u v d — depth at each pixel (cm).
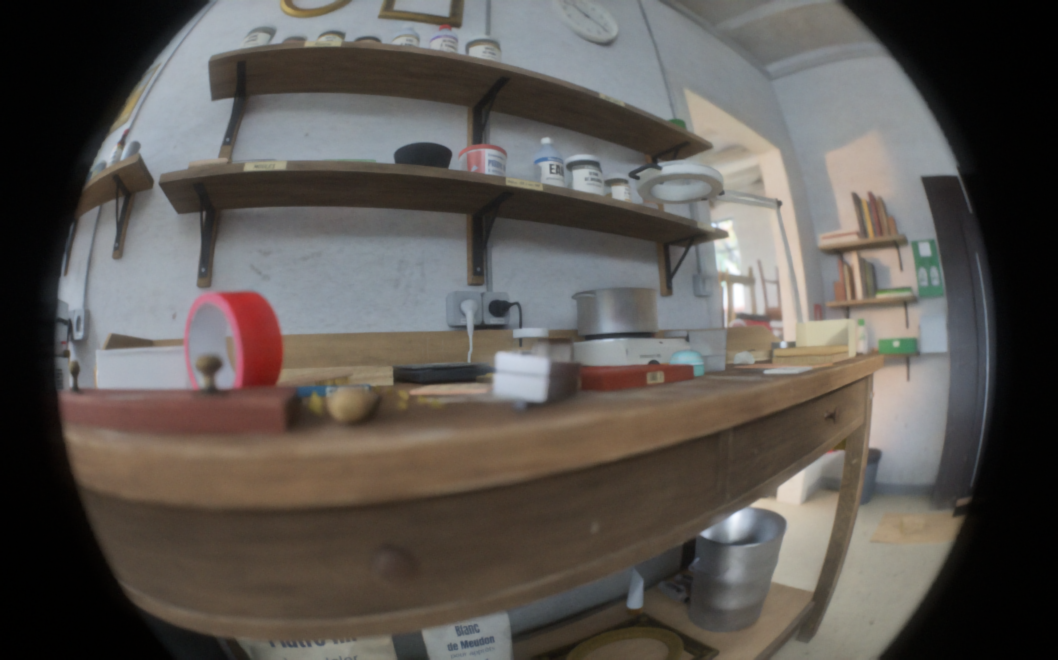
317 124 82.4
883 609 66.0
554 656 82.7
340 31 67.8
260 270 77.5
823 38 144.8
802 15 130.6
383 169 69.5
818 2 96.6
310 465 19.7
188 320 31.0
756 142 191.7
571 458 27.6
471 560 28.3
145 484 14.1
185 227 66.8
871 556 108.3
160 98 53.6
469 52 85.5
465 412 32.9
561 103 99.1
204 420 19.9
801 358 72.3
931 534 86.4
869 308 182.2
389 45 68.6
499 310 96.8
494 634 71.9
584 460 28.2
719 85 169.4
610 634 87.4
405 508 26.3
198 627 16.3
